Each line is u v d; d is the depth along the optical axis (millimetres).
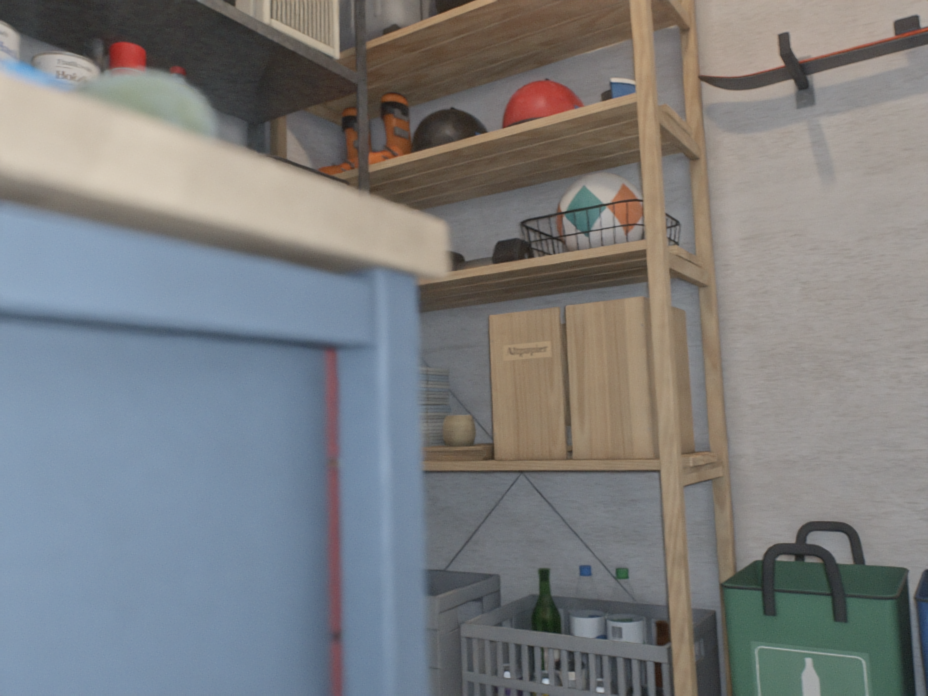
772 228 1835
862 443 1699
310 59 1813
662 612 1862
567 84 2157
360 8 1984
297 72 1874
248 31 1674
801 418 1769
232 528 459
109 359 403
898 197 1697
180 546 428
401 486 499
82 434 387
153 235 405
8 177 309
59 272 328
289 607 490
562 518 2046
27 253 317
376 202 488
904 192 1691
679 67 1987
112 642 390
